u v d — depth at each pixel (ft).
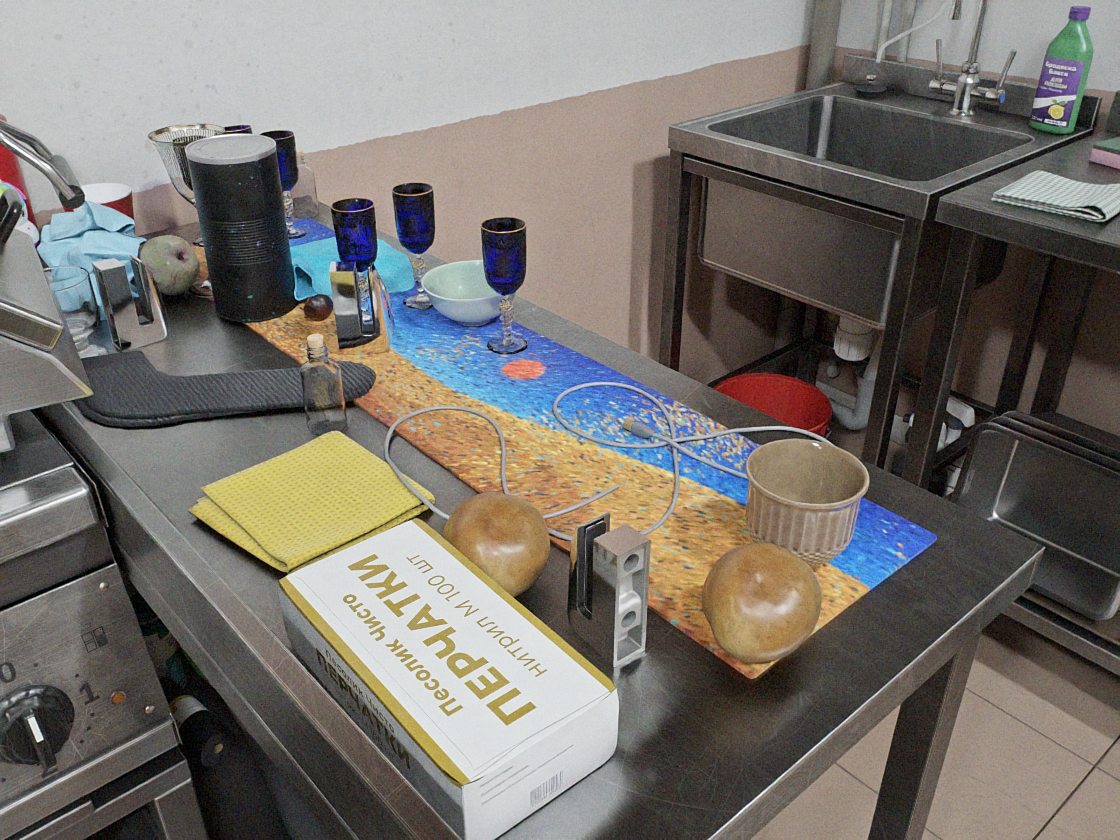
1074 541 6.125
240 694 2.288
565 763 2.002
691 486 2.966
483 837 1.922
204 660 2.448
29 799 2.741
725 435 3.211
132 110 4.661
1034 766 5.638
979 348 7.725
